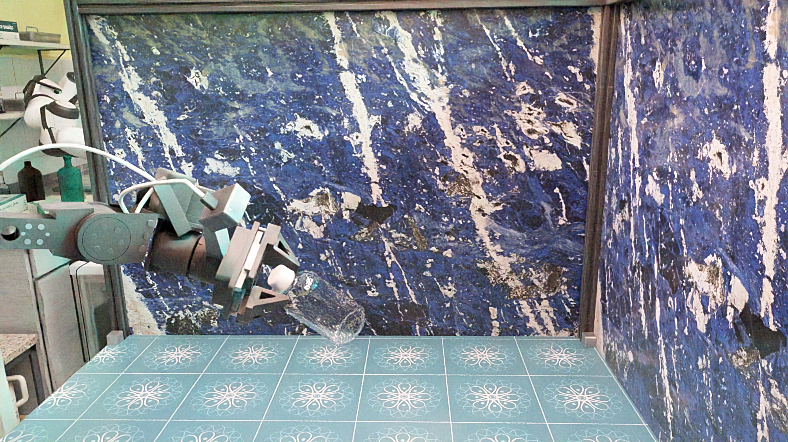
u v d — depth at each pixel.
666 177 1.013
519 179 1.370
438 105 1.334
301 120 1.353
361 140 1.360
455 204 1.391
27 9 3.038
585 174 1.362
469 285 1.441
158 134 1.373
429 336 1.475
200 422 1.125
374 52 1.309
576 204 1.380
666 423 1.019
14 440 1.081
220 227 0.630
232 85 1.339
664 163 1.021
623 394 1.203
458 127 1.345
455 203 1.390
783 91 0.694
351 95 1.335
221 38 1.314
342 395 1.212
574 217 1.388
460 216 1.398
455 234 1.409
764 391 0.734
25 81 3.007
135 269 1.461
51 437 1.087
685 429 0.947
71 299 2.412
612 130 1.288
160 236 0.696
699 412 0.901
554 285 1.433
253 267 0.699
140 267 1.459
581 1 1.240
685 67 0.942
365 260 1.434
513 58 1.302
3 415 1.390
